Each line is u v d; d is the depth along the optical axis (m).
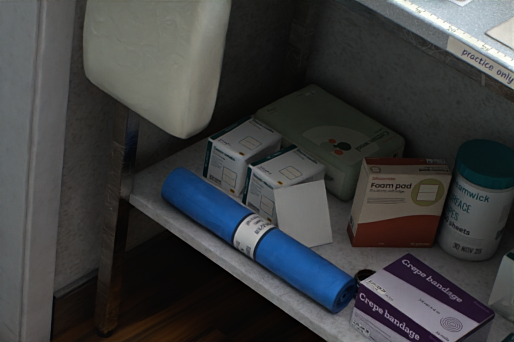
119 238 2.357
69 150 2.235
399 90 2.445
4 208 2.259
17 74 2.088
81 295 2.463
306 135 2.385
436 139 2.436
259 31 2.469
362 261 2.269
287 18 2.515
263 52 2.515
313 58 2.545
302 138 2.379
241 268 2.210
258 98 2.586
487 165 2.228
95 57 1.974
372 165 2.216
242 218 2.211
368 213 2.250
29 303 2.351
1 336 2.431
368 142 2.398
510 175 2.216
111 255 2.372
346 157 2.354
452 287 2.118
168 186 2.269
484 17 1.734
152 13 1.858
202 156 2.415
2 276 2.348
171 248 2.611
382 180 2.211
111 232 2.345
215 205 2.230
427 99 2.412
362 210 2.244
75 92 2.168
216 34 1.853
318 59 2.538
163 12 1.842
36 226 2.253
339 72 2.519
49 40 2.035
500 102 2.312
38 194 2.213
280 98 2.463
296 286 2.172
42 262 2.318
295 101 2.458
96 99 2.218
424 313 2.063
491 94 2.317
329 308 2.147
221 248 2.239
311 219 2.270
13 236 2.275
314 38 2.523
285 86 2.540
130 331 2.517
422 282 2.116
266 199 2.280
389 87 2.457
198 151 2.425
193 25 1.821
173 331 2.534
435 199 2.255
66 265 2.399
